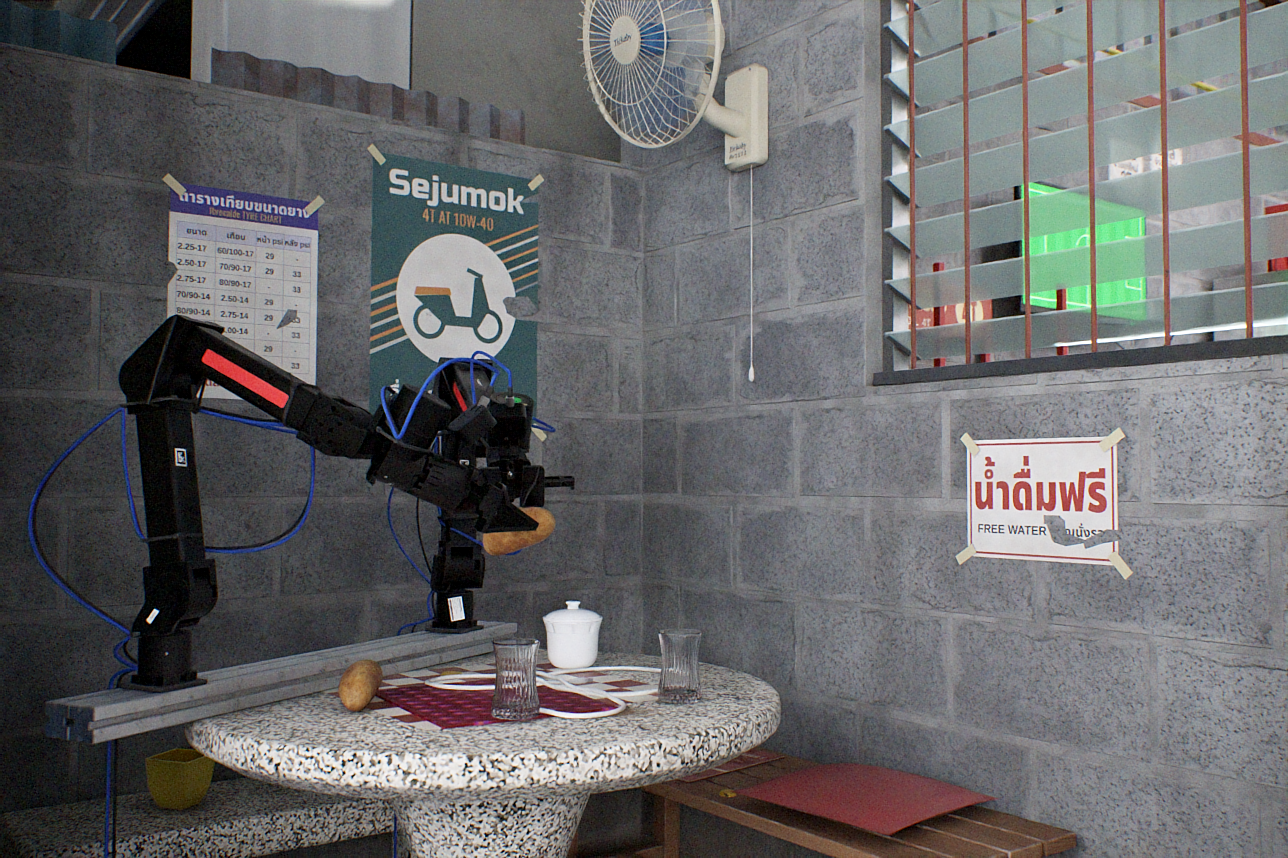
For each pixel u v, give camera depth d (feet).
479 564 6.444
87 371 7.332
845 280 8.049
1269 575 5.749
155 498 4.708
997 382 7.041
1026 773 6.803
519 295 9.184
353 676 4.946
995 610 7.004
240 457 7.872
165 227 7.641
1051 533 6.713
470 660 6.328
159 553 4.694
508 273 9.133
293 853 7.991
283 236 8.093
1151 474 6.246
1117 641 6.372
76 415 7.291
